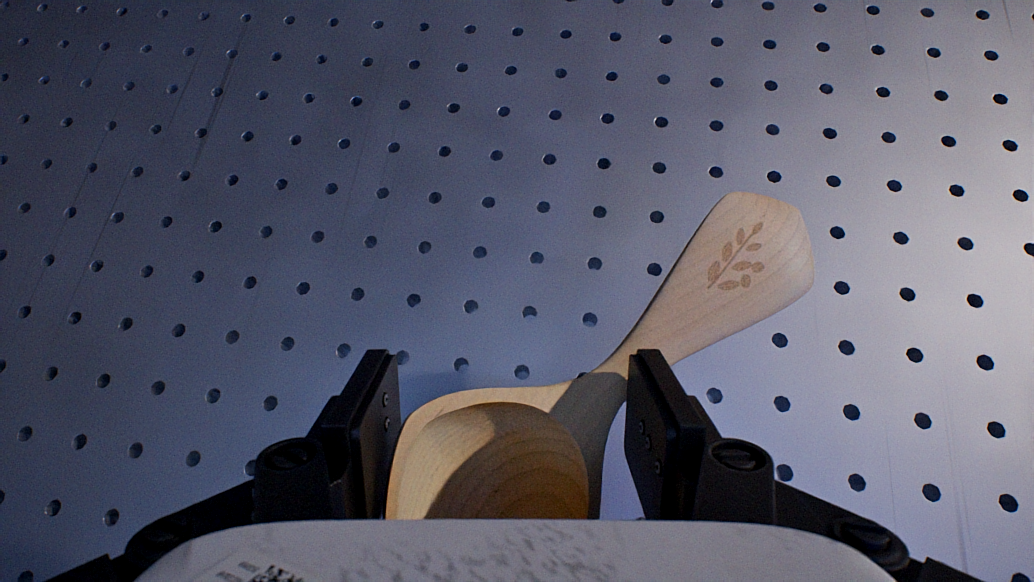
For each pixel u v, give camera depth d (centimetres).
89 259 26.6
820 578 6.7
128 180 28.1
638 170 26.2
